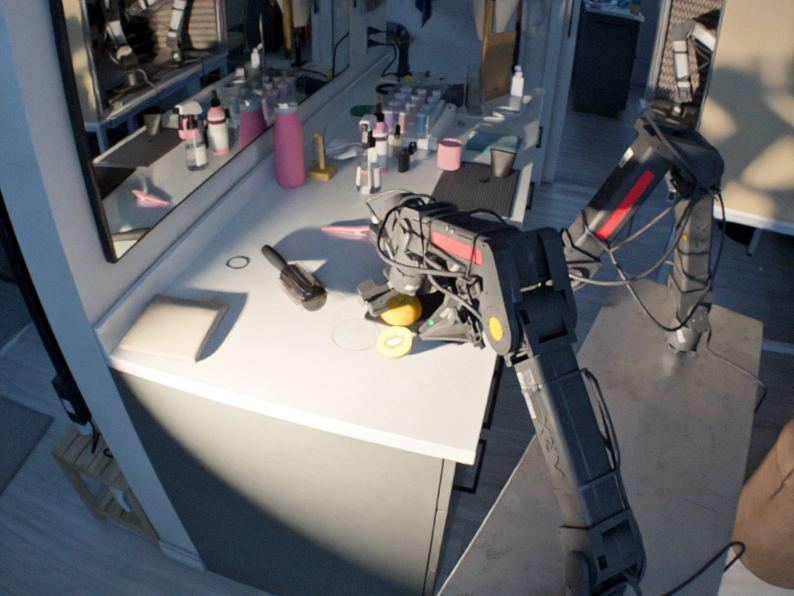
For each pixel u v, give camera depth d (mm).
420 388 887
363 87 1999
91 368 960
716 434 786
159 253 1048
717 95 1475
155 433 1024
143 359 914
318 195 1377
